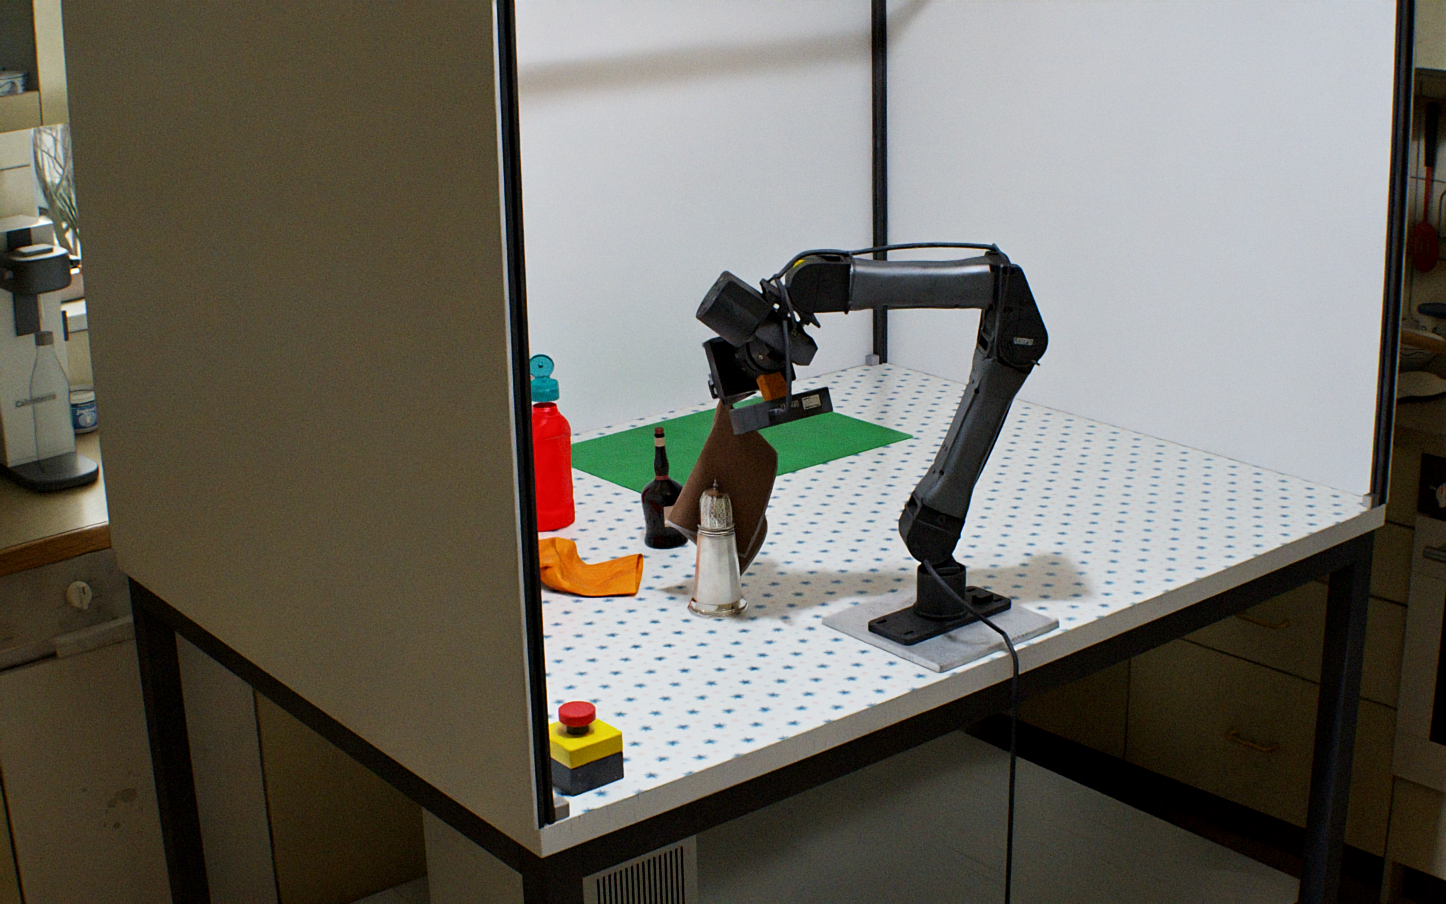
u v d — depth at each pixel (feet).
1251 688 11.925
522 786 6.586
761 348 7.719
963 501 7.961
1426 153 12.194
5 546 9.214
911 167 11.687
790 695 7.596
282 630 7.870
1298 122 9.493
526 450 6.248
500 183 5.959
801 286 7.666
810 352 7.740
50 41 9.669
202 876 9.777
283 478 7.569
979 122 11.182
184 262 7.929
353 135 6.605
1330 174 9.411
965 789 11.538
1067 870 10.587
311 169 6.891
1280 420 9.959
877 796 11.485
